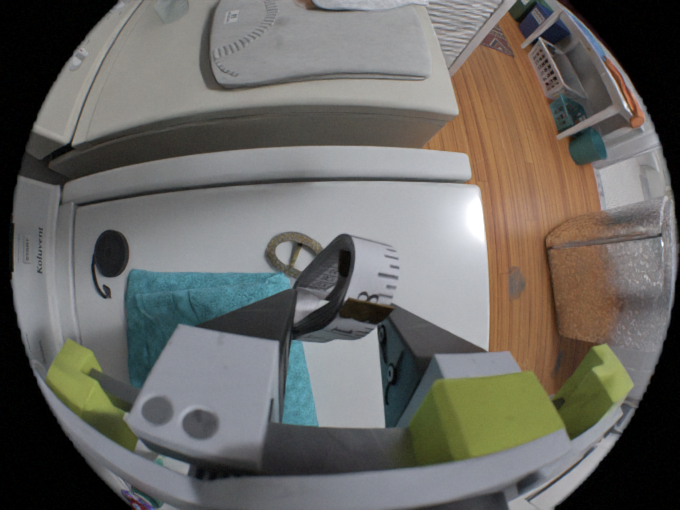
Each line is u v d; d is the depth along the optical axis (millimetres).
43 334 173
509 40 1517
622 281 812
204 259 258
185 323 222
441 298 290
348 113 323
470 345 78
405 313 105
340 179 299
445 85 314
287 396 233
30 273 165
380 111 314
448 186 301
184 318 220
